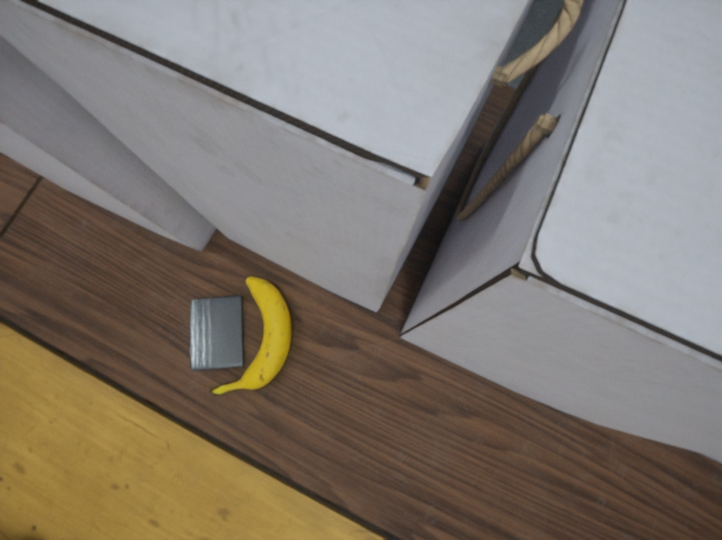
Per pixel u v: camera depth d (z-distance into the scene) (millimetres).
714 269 119
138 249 560
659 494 486
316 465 497
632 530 477
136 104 199
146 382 520
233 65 135
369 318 536
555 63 247
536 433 503
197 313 535
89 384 520
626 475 491
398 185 140
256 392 516
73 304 543
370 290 374
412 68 135
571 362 210
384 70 135
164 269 553
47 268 555
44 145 273
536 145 185
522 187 174
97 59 166
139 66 152
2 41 220
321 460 498
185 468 497
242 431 506
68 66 195
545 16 1500
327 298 542
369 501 487
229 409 512
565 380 265
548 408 509
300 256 385
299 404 513
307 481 493
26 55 214
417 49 136
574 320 141
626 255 120
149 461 499
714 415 177
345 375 520
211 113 161
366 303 476
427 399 513
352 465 496
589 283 118
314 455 499
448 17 139
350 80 134
